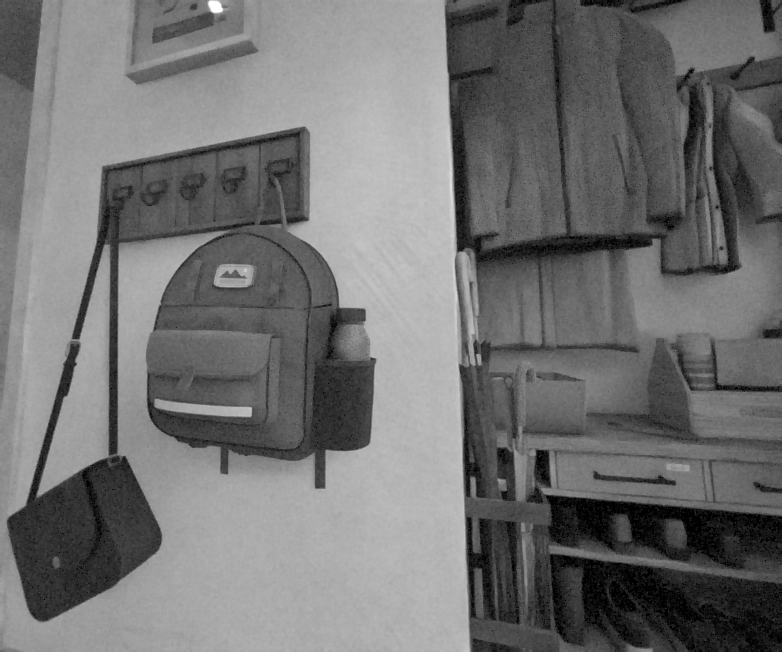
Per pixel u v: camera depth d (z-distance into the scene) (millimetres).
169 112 812
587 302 1079
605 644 804
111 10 902
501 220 956
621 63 908
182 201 752
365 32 694
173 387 493
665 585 845
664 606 817
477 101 987
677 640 771
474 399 615
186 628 665
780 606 913
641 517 867
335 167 681
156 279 771
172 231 741
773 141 938
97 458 764
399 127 653
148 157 781
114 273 751
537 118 961
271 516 642
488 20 751
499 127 982
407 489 583
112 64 880
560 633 822
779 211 925
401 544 576
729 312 1058
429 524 568
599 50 917
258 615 630
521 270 1128
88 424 781
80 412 791
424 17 662
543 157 949
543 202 939
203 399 475
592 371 1139
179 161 766
